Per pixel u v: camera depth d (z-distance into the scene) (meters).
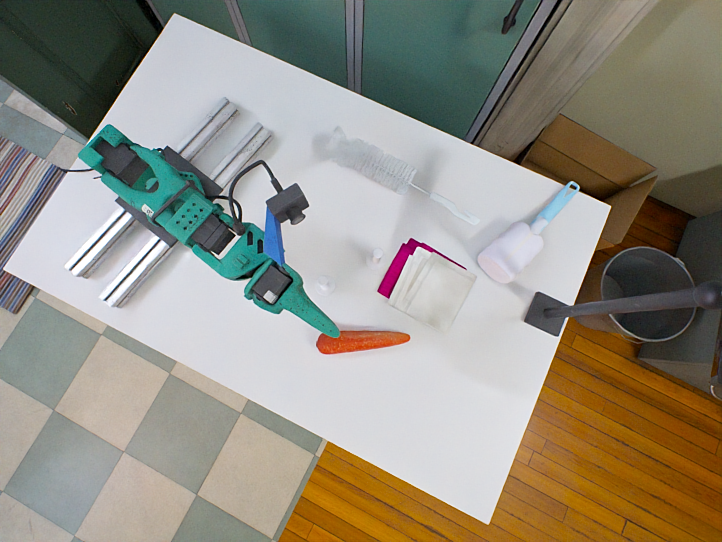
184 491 1.281
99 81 1.204
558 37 0.846
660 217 1.455
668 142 1.213
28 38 0.971
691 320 1.127
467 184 0.688
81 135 1.224
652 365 1.351
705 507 1.271
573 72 0.906
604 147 1.237
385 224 0.674
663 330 1.175
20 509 1.271
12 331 1.378
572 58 0.875
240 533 1.258
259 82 0.725
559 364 1.356
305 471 1.292
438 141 0.703
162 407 1.330
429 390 0.623
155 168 0.394
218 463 1.297
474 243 0.668
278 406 0.618
